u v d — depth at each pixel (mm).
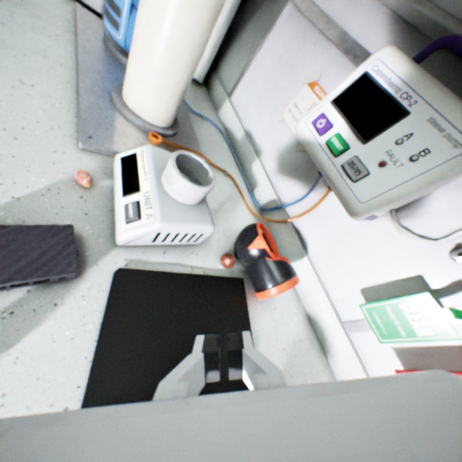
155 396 70
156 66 304
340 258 404
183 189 247
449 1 259
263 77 565
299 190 476
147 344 212
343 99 278
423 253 309
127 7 373
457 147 201
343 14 399
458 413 53
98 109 322
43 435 52
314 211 447
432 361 301
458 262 278
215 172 497
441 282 294
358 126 263
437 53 297
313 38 448
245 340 102
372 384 64
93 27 436
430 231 303
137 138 349
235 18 661
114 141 310
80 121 287
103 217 253
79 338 182
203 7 259
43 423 56
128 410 59
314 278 432
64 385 162
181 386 74
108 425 54
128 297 222
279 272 312
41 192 221
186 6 253
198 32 282
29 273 166
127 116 354
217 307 294
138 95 339
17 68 279
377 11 355
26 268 167
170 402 61
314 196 447
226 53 700
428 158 216
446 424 51
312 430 51
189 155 273
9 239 169
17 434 53
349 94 273
